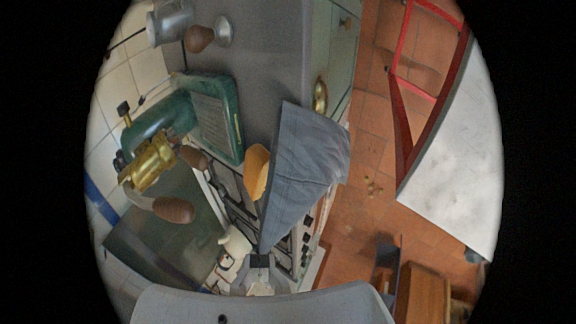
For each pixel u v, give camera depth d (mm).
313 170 206
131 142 228
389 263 1499
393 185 1148
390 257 1437
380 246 1429
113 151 305
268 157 291
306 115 224
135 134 236
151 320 54
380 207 1344
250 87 263
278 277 120
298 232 568
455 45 440
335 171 241
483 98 72
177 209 173
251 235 926
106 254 268
